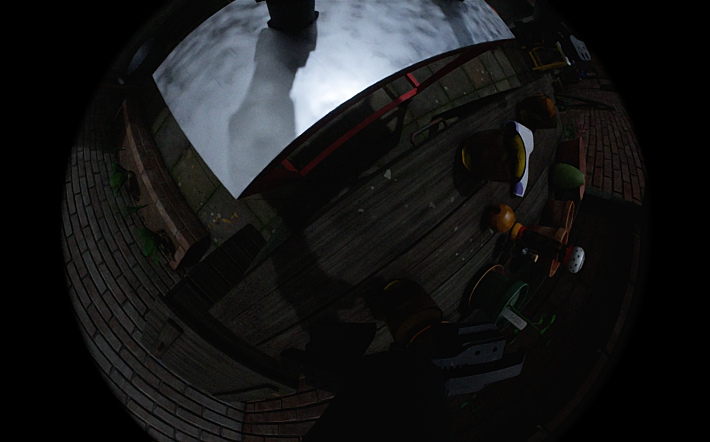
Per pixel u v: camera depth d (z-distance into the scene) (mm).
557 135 280
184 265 804
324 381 90
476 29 144
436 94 930
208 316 351
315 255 229
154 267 551
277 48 130
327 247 229
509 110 221
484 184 257
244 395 365
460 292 323
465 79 915
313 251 227
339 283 250
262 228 982
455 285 311
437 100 946
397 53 160
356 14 125
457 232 269
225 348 328
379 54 158
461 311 350
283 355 98
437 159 224
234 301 225
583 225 279
